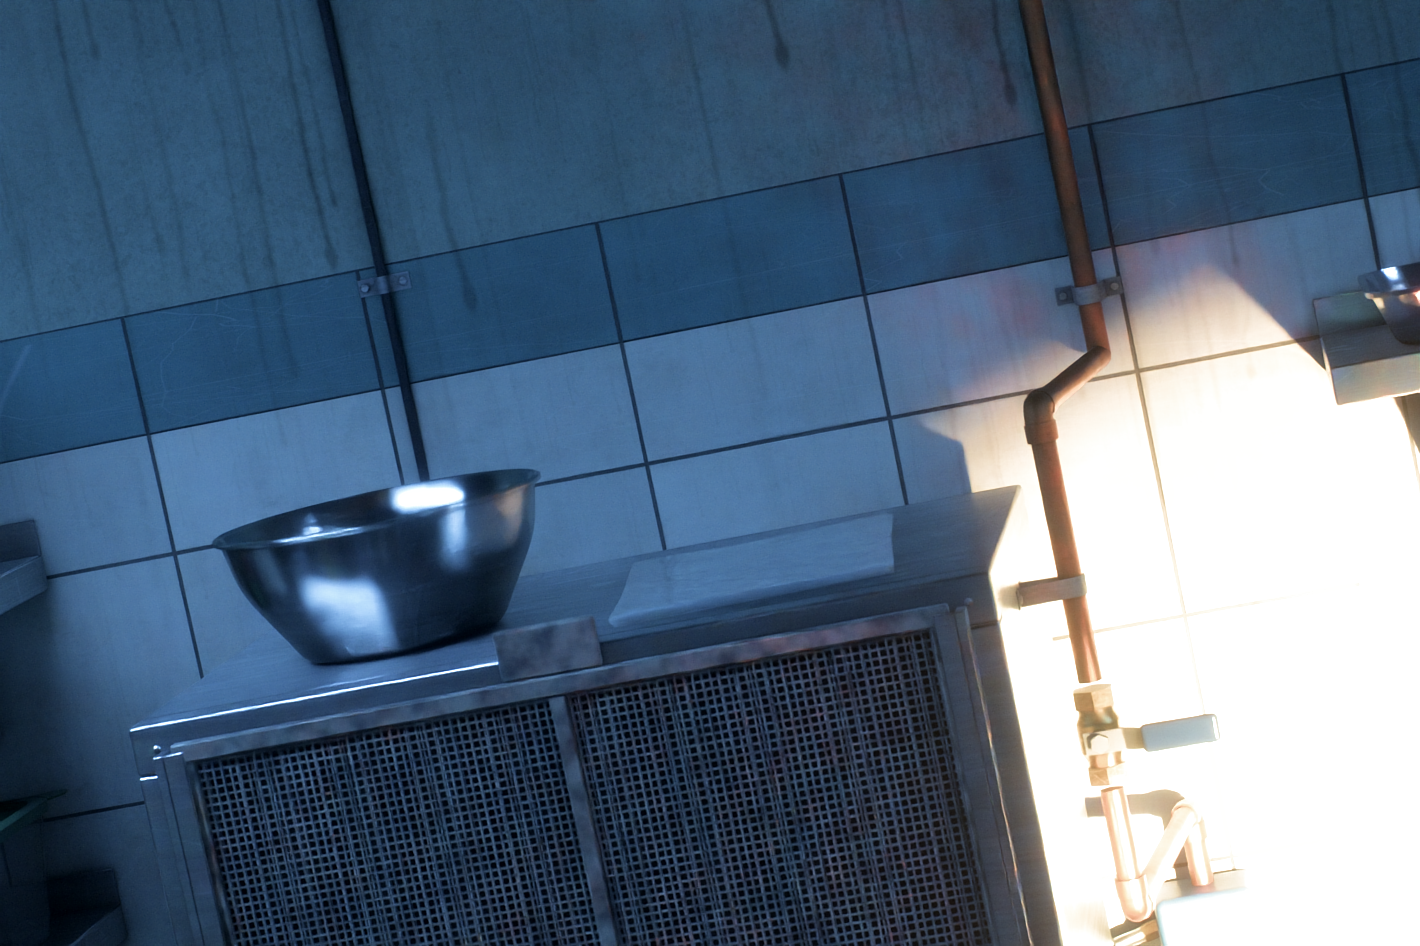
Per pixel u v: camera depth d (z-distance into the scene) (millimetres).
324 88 3070
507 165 3060
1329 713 3036
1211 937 2998
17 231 3117
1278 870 3057
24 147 3107
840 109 3021
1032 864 2541
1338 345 2902
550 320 3072
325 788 2624
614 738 2555
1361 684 3030
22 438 3139
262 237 3092
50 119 3101
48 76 3097
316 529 2848
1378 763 3036
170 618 3144
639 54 3035
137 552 3140
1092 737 2698
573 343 3072
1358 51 2966
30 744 3173
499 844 2614
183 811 2587
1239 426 3015
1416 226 2978
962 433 3043
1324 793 3044
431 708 2564
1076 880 2746
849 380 3048
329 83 3069
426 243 3076
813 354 3049
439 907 2625
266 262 3095
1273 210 2990
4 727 3173
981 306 3028
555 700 2552
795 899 2593
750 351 3055
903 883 2582
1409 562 3011
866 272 3035
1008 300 3024
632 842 2602
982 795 2517
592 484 3085
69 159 3104
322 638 2689
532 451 3088
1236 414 3014
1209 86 2983
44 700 3166
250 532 2806
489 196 3065
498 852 2576
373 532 2637
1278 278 2996
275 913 2640
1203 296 3005
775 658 2535
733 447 3067
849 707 2571
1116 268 3011
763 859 2554
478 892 2581
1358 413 3002
